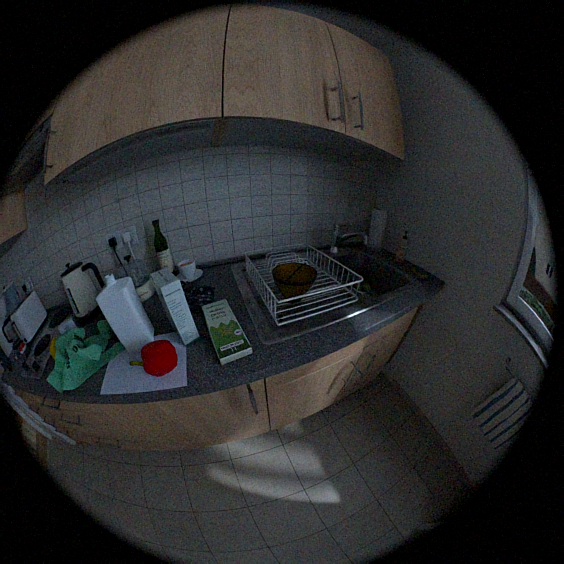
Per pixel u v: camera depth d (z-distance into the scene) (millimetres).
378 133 409
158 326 450
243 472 642
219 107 267
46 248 362
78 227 443
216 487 538
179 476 552
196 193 625
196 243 735
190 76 178
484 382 323
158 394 277
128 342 342
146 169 486
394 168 713
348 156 691
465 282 495
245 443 809
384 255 896
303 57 193
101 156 231
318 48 160
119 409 319
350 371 659
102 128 161
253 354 376
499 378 226
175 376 316
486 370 330
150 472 512
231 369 341
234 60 175
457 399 481
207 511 379
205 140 445
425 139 426
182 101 223
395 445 640
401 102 392
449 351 601
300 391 567
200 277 706
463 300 516
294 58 196
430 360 732
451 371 569
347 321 452
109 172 403
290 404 612
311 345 391
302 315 490
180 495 436
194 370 334
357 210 936
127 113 175
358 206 923
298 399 609
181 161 530
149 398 276
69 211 380
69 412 248
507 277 240
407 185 683
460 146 258
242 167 632
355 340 426
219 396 411
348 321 452
